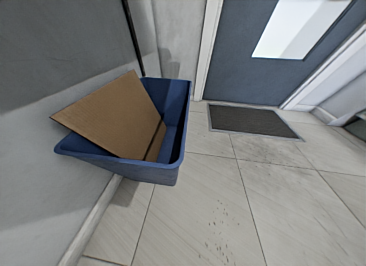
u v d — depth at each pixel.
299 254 0.310
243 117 0.802
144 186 0.433
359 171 0.507
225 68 0.749
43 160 0.199
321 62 0.644
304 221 0.365
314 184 0.458
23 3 0.155
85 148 0.236
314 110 0.855
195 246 0.316
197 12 0.544
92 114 0.241
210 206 0.389
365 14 0.485
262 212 0.381
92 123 0.239
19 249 0.182
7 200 0.163
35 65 0.174
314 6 0.497
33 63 0.172
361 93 0.635
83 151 0.232
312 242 0.329
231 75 0.780
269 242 0.326
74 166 0.257
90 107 0.239
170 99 0.543
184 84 0.472
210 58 0.715
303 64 0.665
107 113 0.278
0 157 0.152
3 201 0.159
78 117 0.214
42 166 0.198
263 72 0.733
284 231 0.345
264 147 0.600
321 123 0.782
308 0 0.486
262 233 0.340
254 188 0.439
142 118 0.430
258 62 0.692
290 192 0.432
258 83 0.797
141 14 0.460
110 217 0.359
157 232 0.335
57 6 0.192
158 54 0.721
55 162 0.218
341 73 0.657
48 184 0.211
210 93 0.923
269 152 0.575
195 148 0.583
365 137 0.651
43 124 0.193
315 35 0.569
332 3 0.483
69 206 0.257
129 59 0.416
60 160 0.226
